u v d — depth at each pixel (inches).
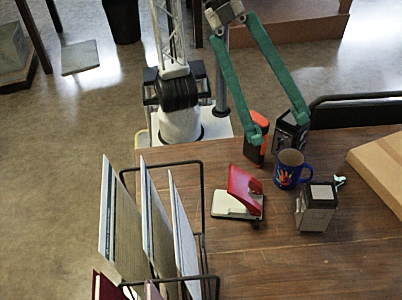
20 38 107.63
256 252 38.02
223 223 40.34
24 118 106.36
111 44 118.52
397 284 33.63
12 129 104.86
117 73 108.99
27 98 111.41
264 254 37.75
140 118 96.55
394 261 34.75
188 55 107.62
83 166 91.53
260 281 36.46
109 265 76.61
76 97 106.52
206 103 63.17
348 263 35.60
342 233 37.24
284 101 90.98
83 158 92.93
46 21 137.17
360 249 36.04
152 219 26.82
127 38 114.15
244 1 105.99
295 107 30.26
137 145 75.94
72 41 124.55
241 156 44.43
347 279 34.86
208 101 62.40
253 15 26.43
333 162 41.73
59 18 127.07
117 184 27.54
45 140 99.31
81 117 101.27
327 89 90.80
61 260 79.33
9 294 77.72
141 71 107.33
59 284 76.63
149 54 111.36
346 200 39.01
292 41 102.13
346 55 96.45
